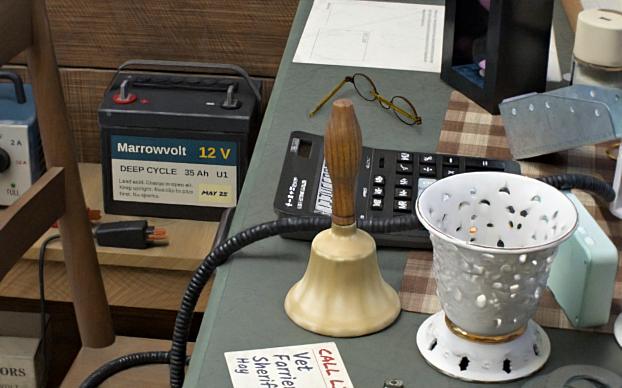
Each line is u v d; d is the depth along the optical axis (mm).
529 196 884
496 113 1257
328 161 882
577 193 1111
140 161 1721
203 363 875
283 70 1362
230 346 894
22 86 1750
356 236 911
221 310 936
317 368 872
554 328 921
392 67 1366
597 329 918
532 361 874
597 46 1186
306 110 1261
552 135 1115
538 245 808
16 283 1725
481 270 826
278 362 877
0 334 1893
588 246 894
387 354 890
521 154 1157
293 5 1772
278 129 1220
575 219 838
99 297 1383
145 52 1822
